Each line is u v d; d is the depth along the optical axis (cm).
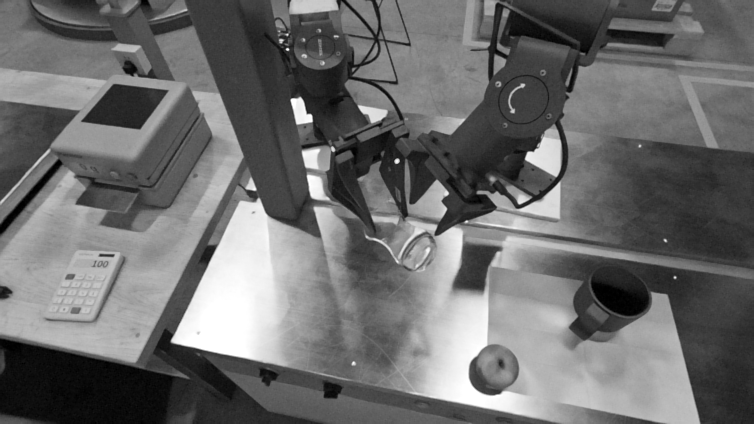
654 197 80.1
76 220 90.6
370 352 63.2
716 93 214.2
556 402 58.5
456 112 209.2
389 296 68.7
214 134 106.3
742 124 199.9
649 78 222.7
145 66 136.5
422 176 46.0
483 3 274.0
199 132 99.0
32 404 130.0
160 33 258.6
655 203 79.2
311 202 82.5
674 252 72.8
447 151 38.6
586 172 84.2
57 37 258.9
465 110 210.0
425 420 81.9
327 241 75.5
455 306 67.5
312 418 111.9
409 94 218.5
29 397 131.3
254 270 72.2
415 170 43.9
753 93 213.6
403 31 255.4
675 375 60.4
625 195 80.5
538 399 58.8
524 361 62.0
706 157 86.1
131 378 134.2
